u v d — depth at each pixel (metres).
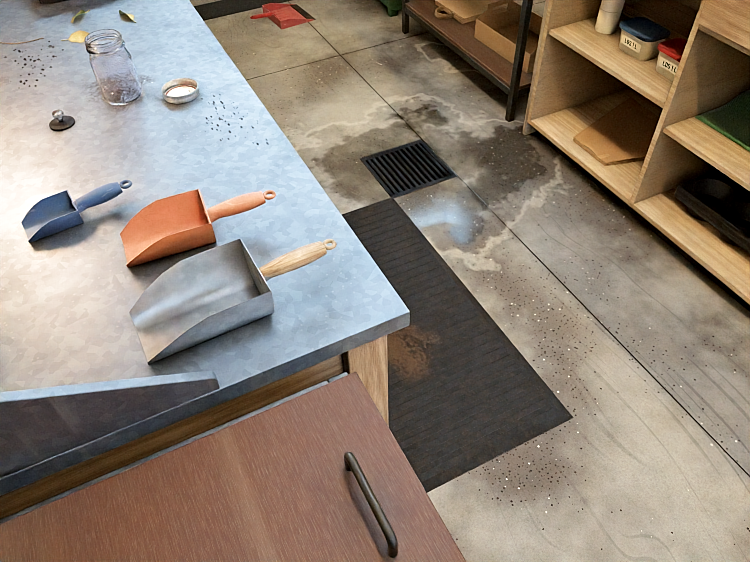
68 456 0.738
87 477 0.830
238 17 3.548
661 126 1.981
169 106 1.243
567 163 2.549
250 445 0.757
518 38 2.492
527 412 1.755
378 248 2.218
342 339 0.836
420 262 2.166
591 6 2.330
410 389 1.816
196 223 0.995
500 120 2.774
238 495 0.714
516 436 1.707
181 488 0.722
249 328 0.851
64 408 0.682
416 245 2.226
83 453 0.747
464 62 3.135
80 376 0.804
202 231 0.921
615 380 1.833
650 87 2.018
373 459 0.740
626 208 2.343
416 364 1.876
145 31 1.471
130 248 0.962
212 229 0.925
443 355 1.896
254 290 0.897
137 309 0.851
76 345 0.839
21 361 0.823
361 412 0.784
